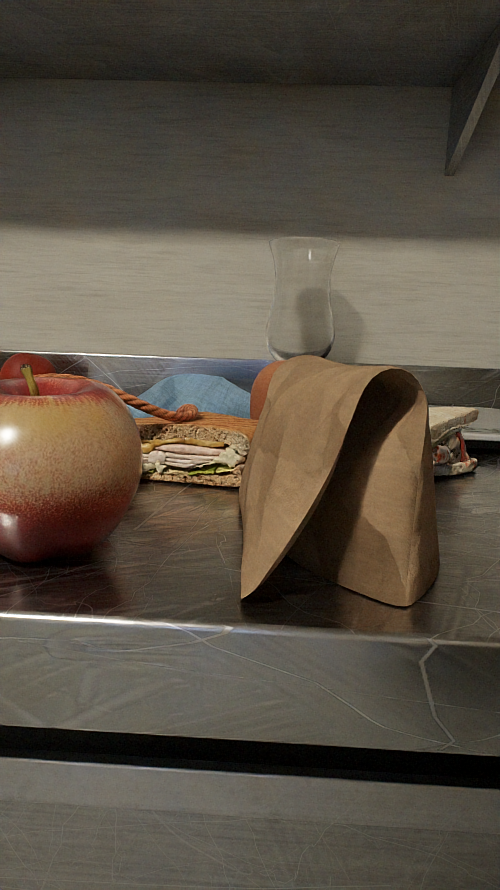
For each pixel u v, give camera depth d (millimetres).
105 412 217
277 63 665
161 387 563
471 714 182
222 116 732
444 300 759
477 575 228
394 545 195
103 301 778
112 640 183
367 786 215
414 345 770
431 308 761
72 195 756
